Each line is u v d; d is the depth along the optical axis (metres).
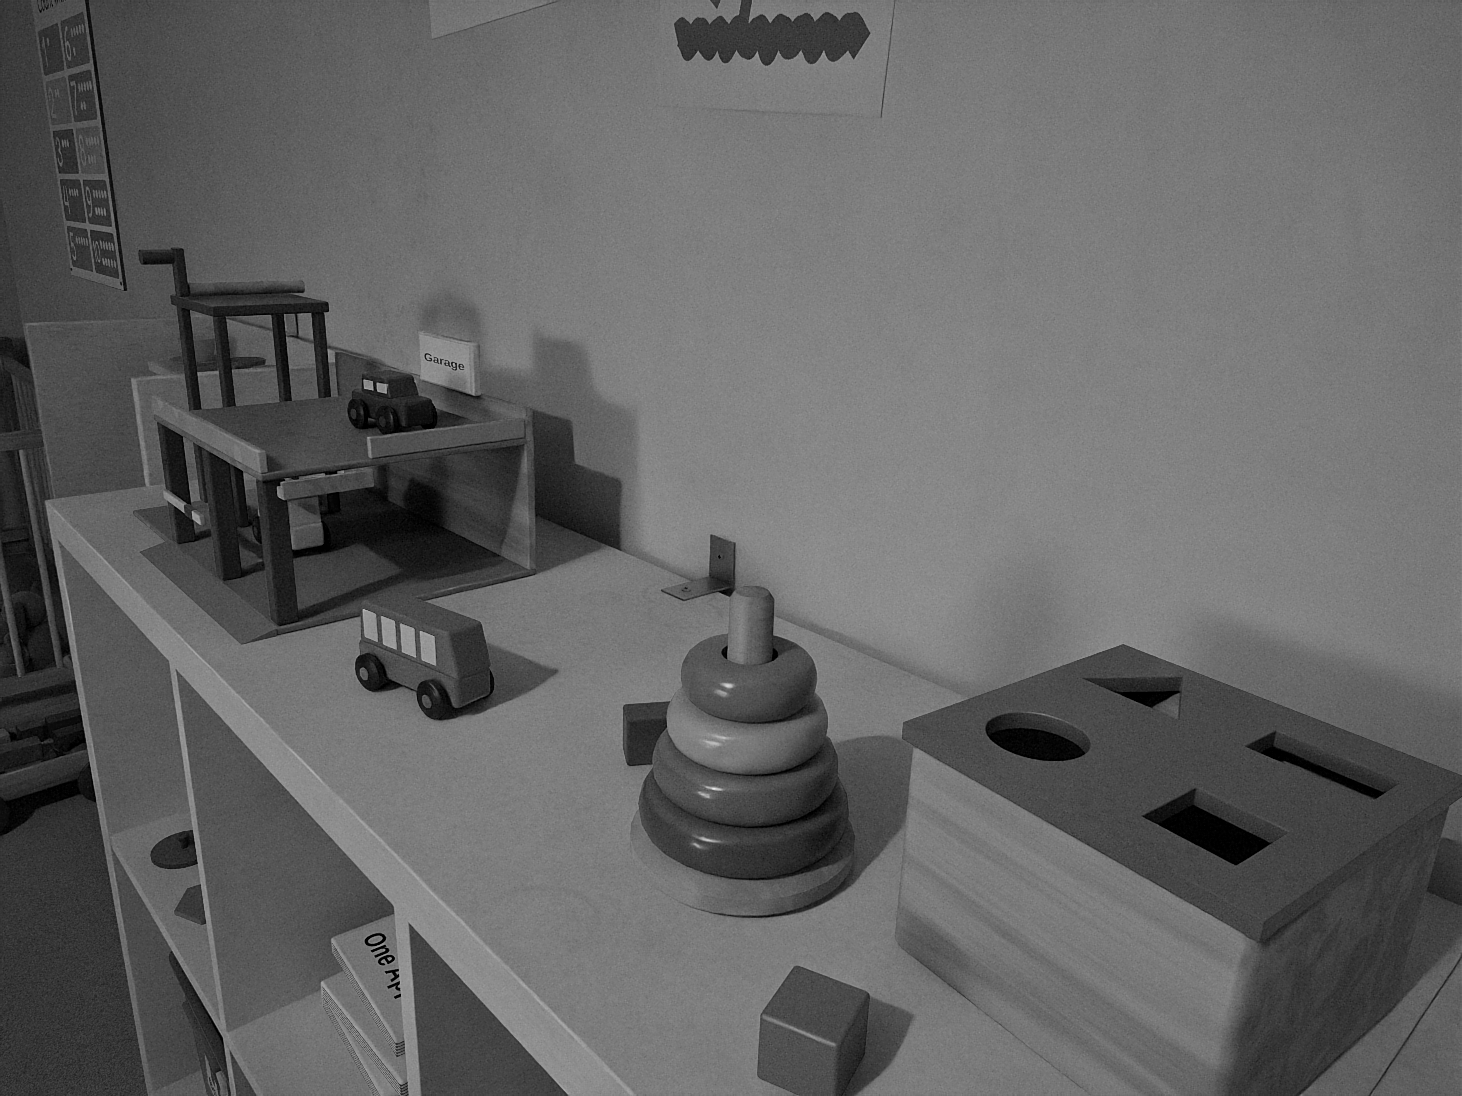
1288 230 0.527
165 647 0.797
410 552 0.936
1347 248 0.509
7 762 1.909
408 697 0.680
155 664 1.153
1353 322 0.513
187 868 1.113
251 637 0.758
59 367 1.575
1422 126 0.478
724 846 0.474
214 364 1.580
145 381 1.140
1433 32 0.468
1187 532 0.594
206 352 1.614
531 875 0.506
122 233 2.104
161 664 1.158
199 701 0.813
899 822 0.561
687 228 0.858
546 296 1.027
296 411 0.939
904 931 0.459
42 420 1.578
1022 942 0.404
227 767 0.841
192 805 0.835
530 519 0.890
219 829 0.849
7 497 3.152
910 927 0.456
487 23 1.017
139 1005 1.236
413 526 1.009
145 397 1.144
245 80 1.491
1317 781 0.401
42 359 1.558
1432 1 0.466
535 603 0.845
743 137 0.793
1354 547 0.531
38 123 2.472
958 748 0.416
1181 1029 0.352
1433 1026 0.429
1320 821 0.374
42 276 2.745
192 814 0.841
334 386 1.281
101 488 1.654
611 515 1.013
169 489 0.921
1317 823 0.373
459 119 1.087
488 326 1.118
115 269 2.169
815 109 0.736
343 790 0.572
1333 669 0.549
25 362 3.099
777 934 0.471
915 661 0.761
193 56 1.628
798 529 0.826
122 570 0.885
